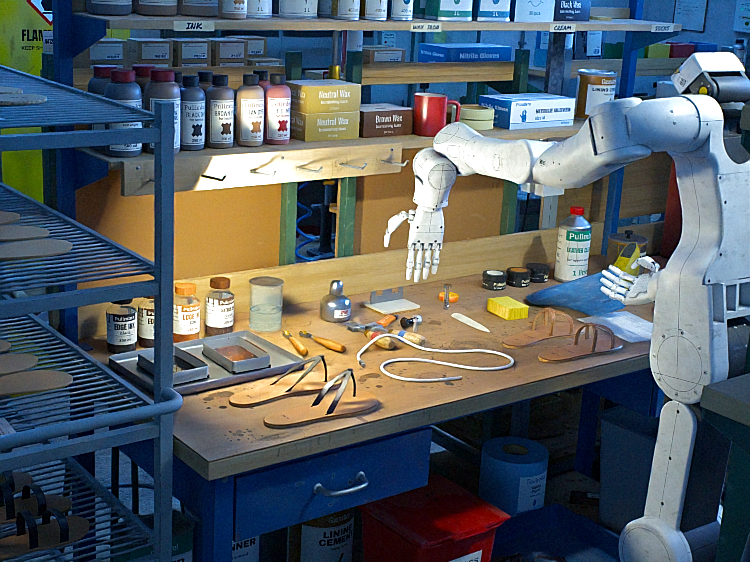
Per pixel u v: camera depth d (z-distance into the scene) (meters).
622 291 2.757
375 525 2.676
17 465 1.861
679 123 2.019
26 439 1.780
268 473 2.102
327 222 3.446
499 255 3.246
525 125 2.975
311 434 2.104
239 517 2.088
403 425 2.231
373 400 2.256
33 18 4.160
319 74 2.969
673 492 2.275
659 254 3.742
